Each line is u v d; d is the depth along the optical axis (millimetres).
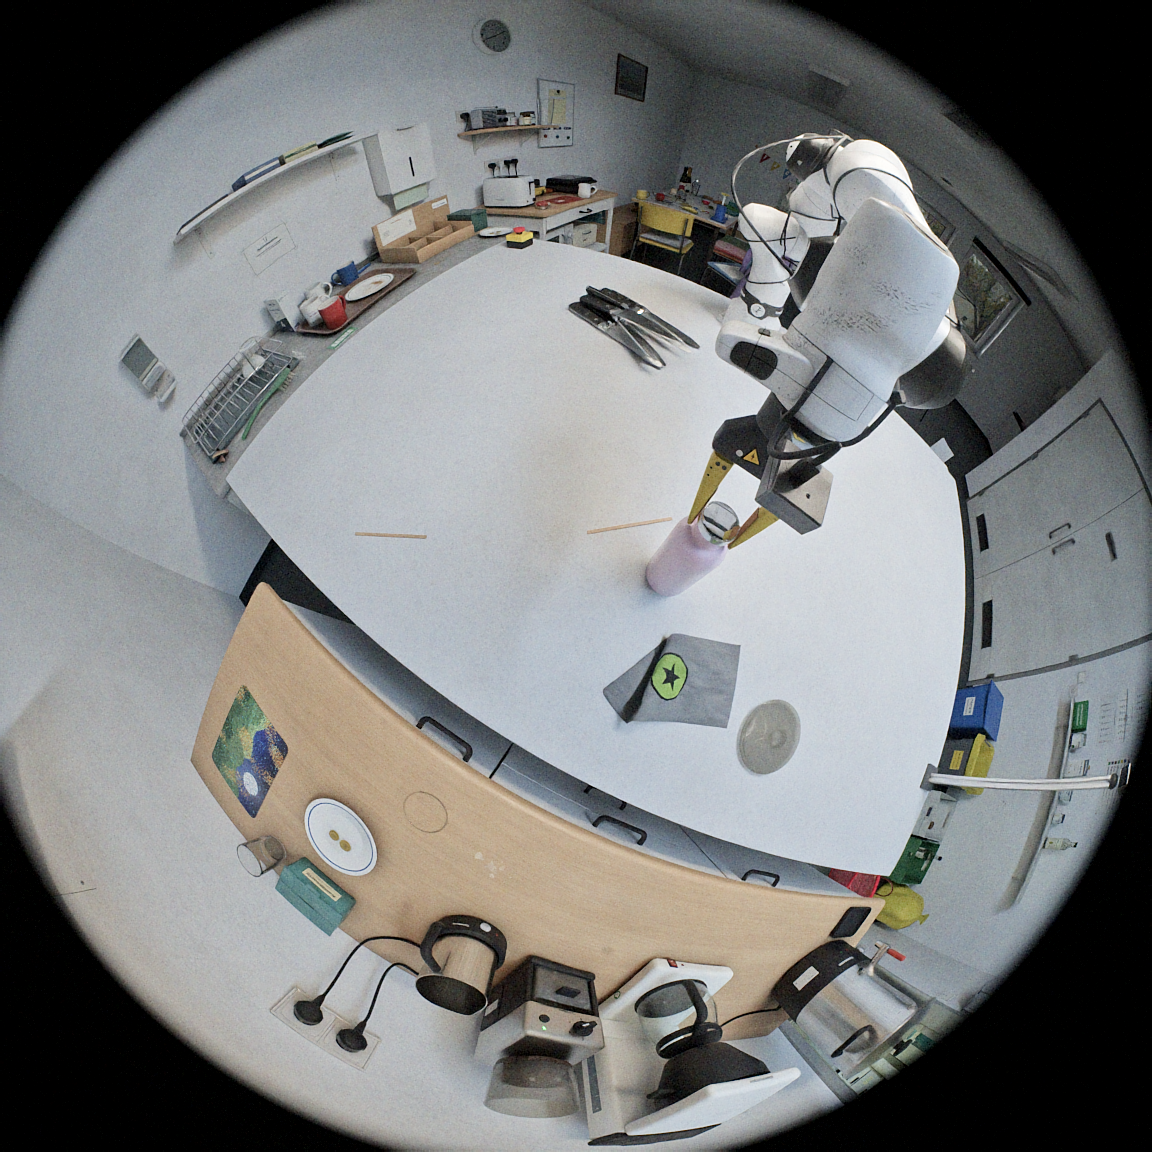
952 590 505
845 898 302
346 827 364
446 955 231
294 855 334
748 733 434
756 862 542
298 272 747
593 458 569
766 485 175
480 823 391
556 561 513
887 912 573
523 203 1089
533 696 454
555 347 662
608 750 432
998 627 1038
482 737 687
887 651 465
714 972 250
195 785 320
